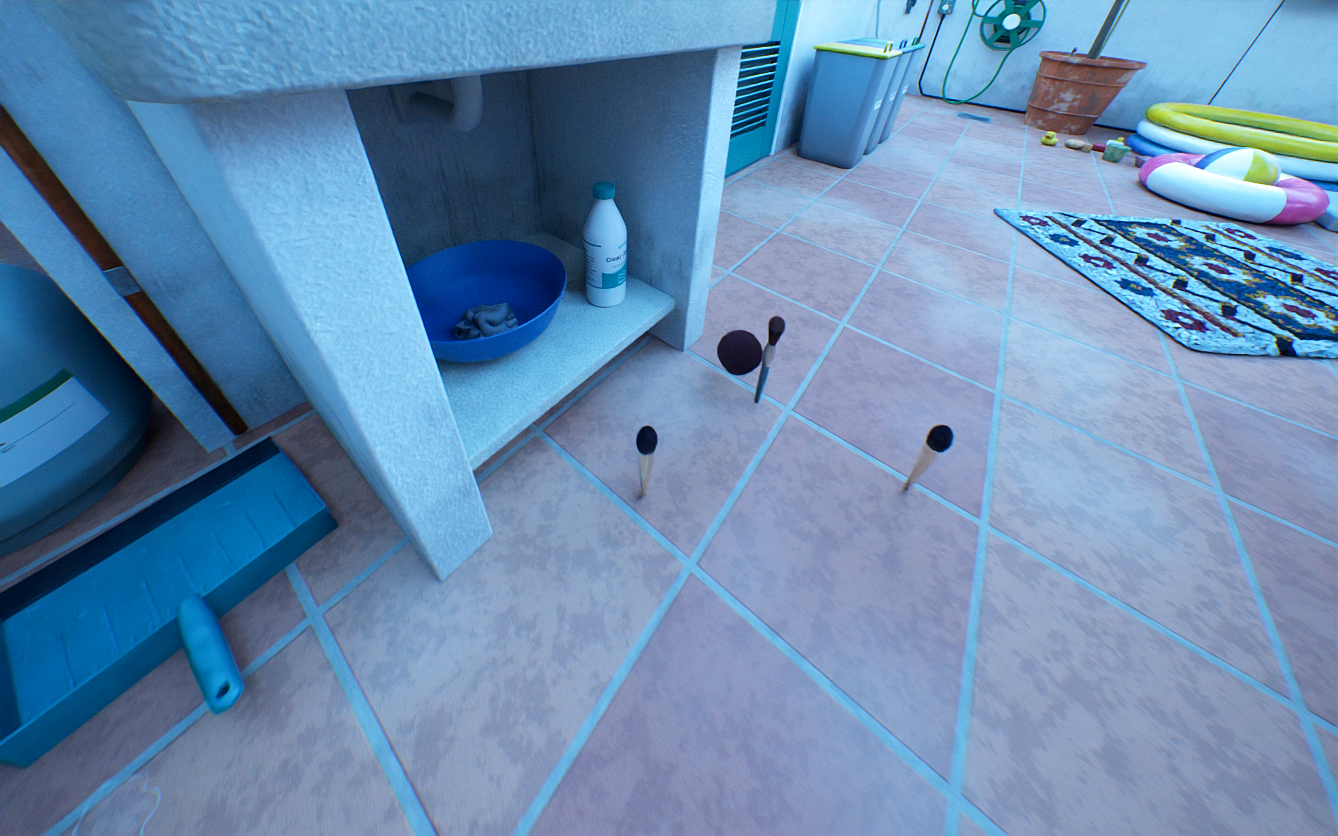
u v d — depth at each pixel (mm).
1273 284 1196
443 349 539
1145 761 420
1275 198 1530
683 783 389
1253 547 600
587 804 375
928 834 374
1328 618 533
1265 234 1530
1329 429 790
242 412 629
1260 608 538
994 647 487
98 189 448
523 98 808
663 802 379
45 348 471
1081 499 643
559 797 378
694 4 418
